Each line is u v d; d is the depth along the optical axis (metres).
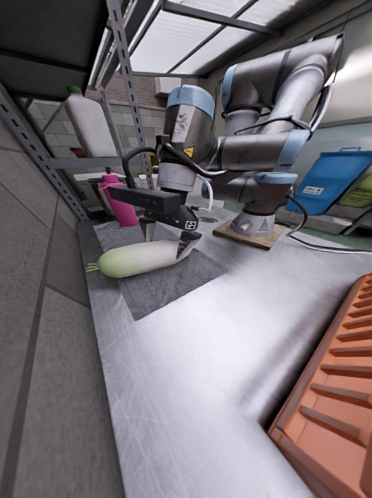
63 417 0.110
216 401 0.144
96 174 2.329
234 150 0.213
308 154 2.703
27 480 0.075
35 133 1.154
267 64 0.227
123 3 0.951
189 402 0.144
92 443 0.120
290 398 0.137
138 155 2.956
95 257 0.360
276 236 0.403
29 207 0.271
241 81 0.251
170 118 0.166
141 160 0.710
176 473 0.112
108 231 0.486
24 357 0.108
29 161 0.483
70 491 0.089
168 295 0.255
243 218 0.396
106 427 0.143
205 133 0.178
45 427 0.095
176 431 0.129
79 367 0.155
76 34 0.557
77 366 0.153
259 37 1.818
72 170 2.564
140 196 0.167
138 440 0.126
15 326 0.116
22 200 0.261
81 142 0.678
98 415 0.142
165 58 1.983
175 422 0.134
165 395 0.149
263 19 1.535
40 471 0.081
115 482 0.119
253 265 0.321
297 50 0.210
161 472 0.113
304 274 0.294
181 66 2.249
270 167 0.214
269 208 0.347
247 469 0.113
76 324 0.196
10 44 0.596
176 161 0.185
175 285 0.275
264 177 0.305
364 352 0.126
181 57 2.016
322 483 0.074
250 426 0.131
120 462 0.117
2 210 0.188
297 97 0.202
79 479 0.097
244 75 0.245
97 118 0.590
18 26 0.518
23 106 1.061
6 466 0.071
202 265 0.324
